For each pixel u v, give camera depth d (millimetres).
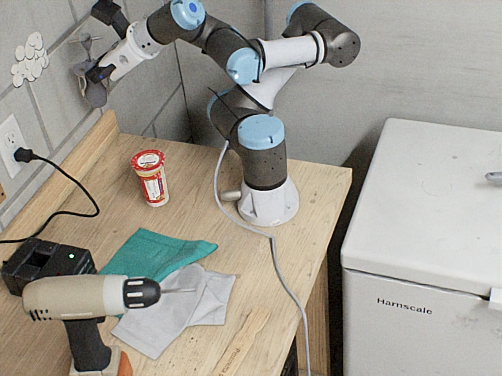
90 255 1293
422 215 1440
